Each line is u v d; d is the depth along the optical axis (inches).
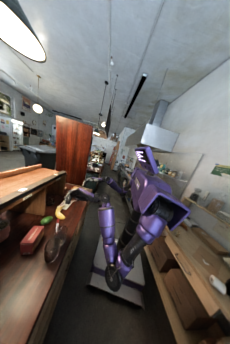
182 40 47.97
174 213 19.44
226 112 45.16
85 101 149.79
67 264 33.72
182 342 26.57
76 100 155.32
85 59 74.19
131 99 110.63
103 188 132.27
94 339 27.79
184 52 52.65
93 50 65.37
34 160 92.62
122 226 73.34
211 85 56.52
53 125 312.50
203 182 47.75
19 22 12.91
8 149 180.65
